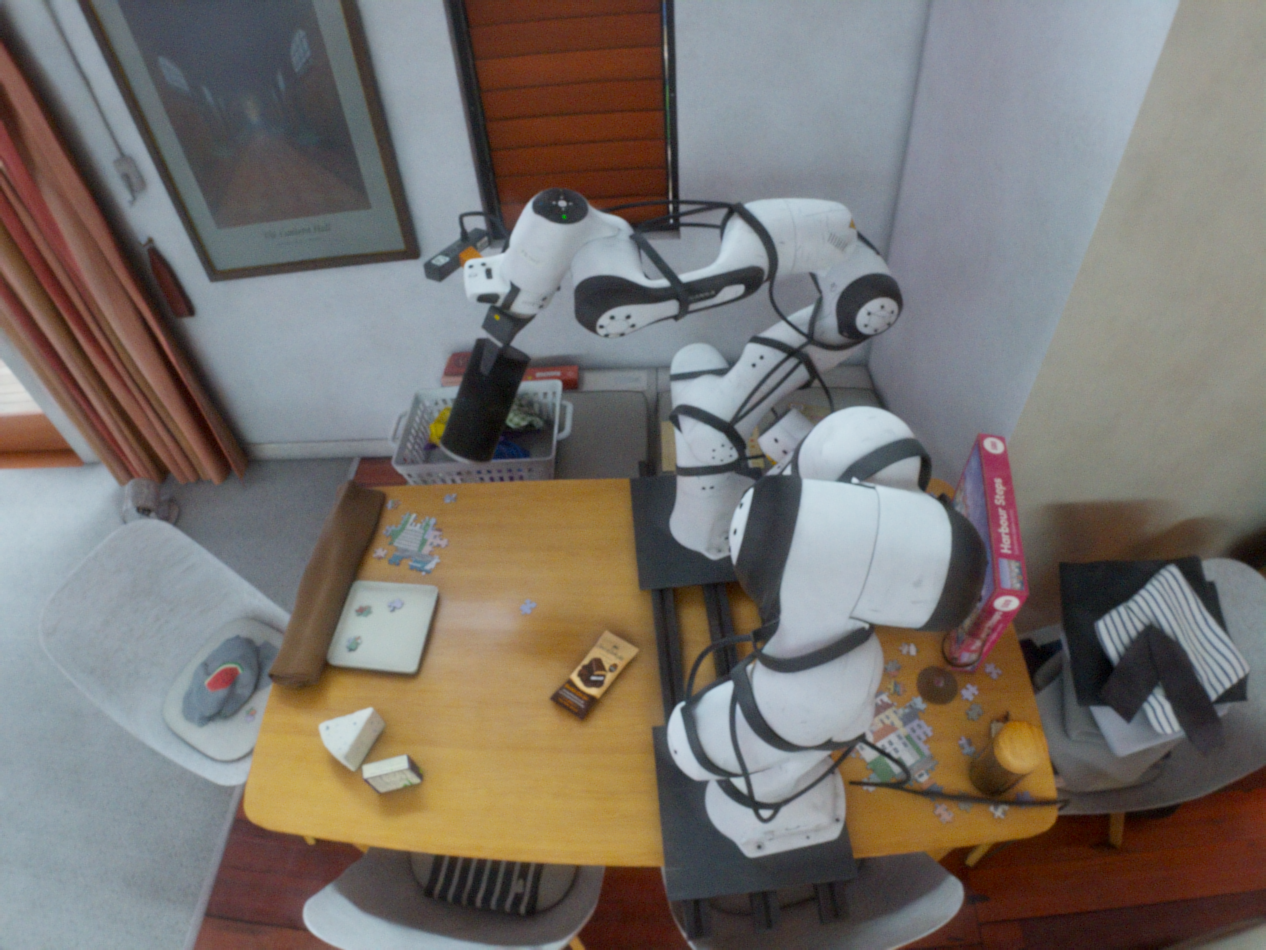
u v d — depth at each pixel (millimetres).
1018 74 1142
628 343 2361
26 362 2459
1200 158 863
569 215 826
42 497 2740
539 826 1065
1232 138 836
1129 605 1095
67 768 1853
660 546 1401
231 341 2359
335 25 1571
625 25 1664
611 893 1612
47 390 2324
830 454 597
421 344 2375
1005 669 1198
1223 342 1103
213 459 2602
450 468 1869
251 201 1937
